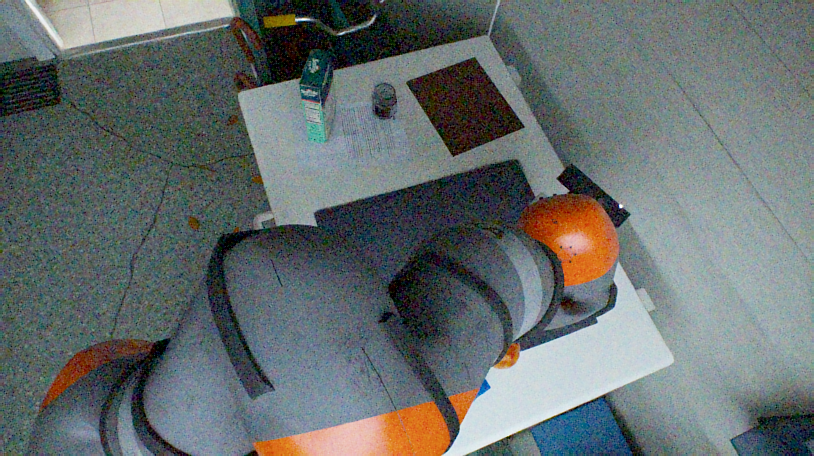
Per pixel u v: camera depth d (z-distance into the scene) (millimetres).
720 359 928
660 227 983
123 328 1630
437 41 1776
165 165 1895
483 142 1036
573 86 1112
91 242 1744
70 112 1959
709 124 795
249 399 315
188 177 1882
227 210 1838
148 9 2217
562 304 588
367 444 307
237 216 1831
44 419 542
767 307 799
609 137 1049
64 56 2069
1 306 1627
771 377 842
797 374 780
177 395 388
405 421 325
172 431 398
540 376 847
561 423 1277
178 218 1809
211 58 2130
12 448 1461
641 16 862
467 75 1109
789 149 693
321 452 299
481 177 999
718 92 768
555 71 1155
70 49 2084
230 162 1924
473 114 1065
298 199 950
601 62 996
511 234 479
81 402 513
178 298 1686
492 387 832
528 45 1224
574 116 1133
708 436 1023
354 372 309
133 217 1796
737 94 741
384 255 911
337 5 1734
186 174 1887
